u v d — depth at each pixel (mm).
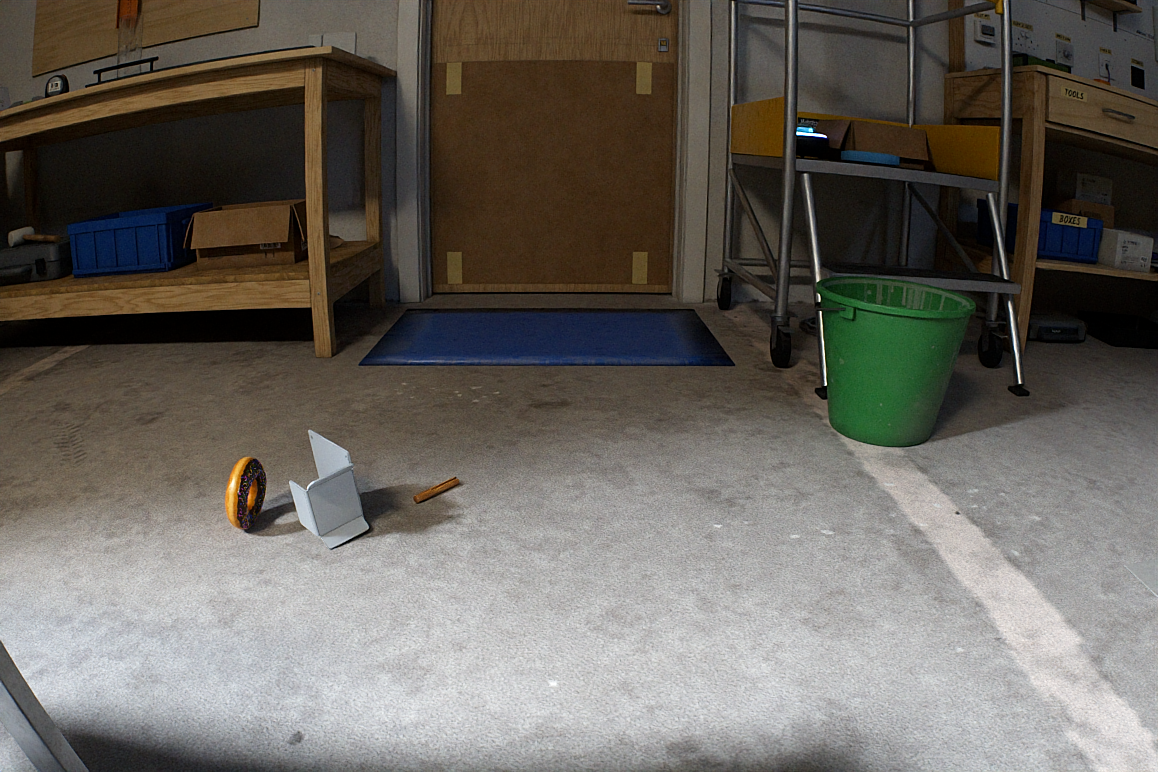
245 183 2233
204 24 2028
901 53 2184
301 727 604
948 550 928
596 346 1881
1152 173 2322
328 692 658
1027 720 591
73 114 1517
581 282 2504
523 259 2471
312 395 1503
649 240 2468
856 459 1232
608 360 1765
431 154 2347
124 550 861
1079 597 783
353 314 2224
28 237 1886
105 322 2174
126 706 579
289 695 645
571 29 2237
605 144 2361
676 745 613
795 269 2412
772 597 845
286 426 1332
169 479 1084
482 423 1376
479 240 2443
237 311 2286
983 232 2146
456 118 2311
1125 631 697
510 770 579
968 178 1654
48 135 2021
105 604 736
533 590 860
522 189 2397
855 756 583
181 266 1891
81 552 837
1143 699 576
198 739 561
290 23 2072
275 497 1055
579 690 689
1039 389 1615
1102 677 628
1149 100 1662
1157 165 2170
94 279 1761
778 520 1030
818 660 726
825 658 728
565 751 606
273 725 600
